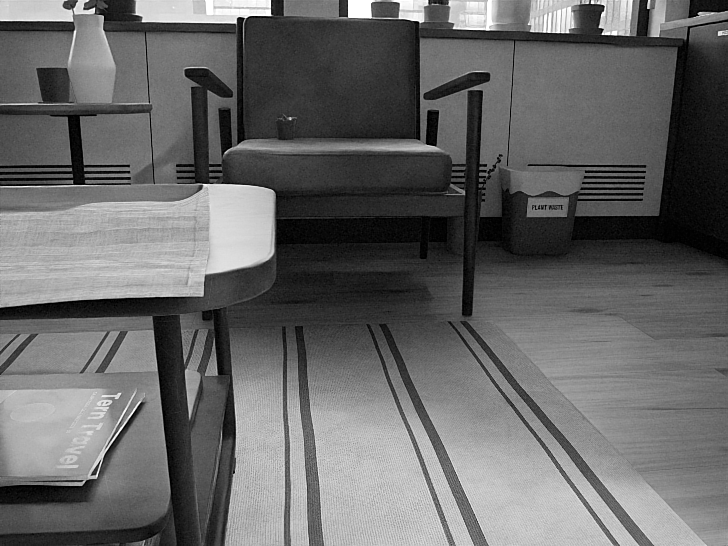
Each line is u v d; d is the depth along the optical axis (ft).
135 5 7.388
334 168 5.109
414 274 6.840
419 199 5.338
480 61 7.855
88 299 1.446
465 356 4.608
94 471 2.258
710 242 7.971
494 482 3.081
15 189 2.366
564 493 2.991
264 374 4.268
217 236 2.004
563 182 7.503
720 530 2.749
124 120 7.504
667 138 8.400
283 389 4.051
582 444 3.406
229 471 3.013
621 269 7.158
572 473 3.145
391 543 2.643
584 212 8.506
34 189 2.379
